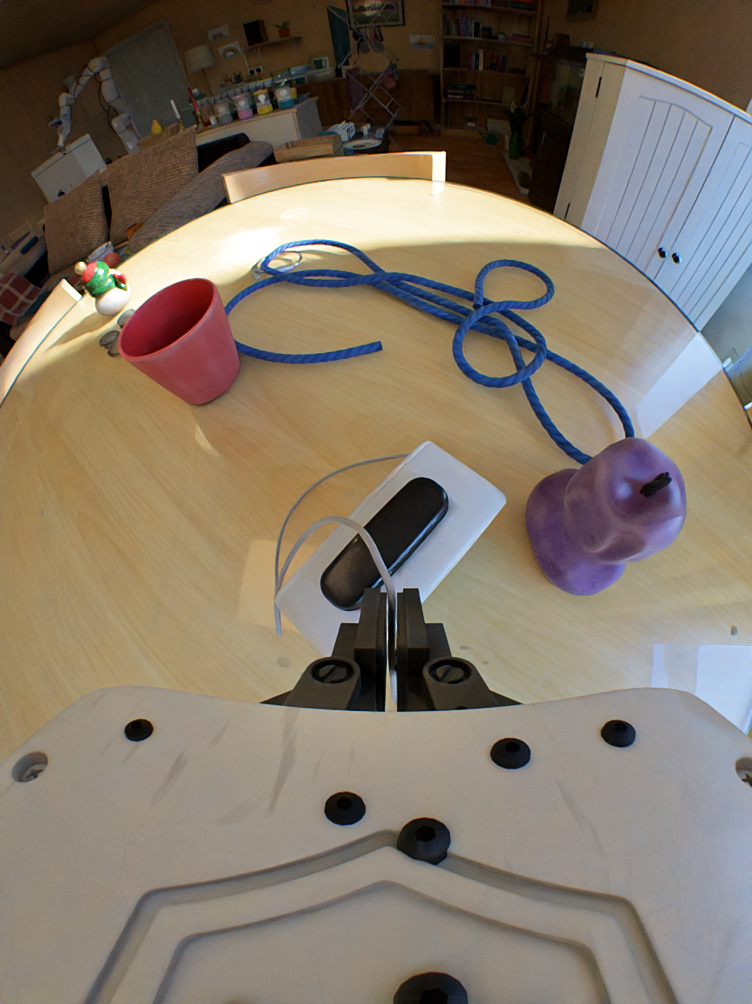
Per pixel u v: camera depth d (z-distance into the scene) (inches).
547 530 8.78
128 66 58.40
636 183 19.43
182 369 10.20
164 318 11.33
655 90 10.12
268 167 21.30
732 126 8.97
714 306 27.83
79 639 10.12
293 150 39.70
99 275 14.00
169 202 32.31
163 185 38.65
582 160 22.23
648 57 16.69
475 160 81.20
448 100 78.66
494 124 85.59
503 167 78.39
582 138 20.69
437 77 75.02
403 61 69.52
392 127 100.65
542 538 8.99
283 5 43.64
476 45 57.61
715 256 22.08
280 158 41.11
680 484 5.65
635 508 5.77
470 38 51.51
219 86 76.19
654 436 10.92
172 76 84.12
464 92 74.53
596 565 8.09
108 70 24.15
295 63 70.39
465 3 38.33
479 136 92.20
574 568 8.33
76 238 43.08
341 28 36.98
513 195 69.33
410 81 70.97
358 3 44.73
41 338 19.26
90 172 44.64
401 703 3.08
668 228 22.14
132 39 41.38
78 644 10.05
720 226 18.66
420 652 2.94
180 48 53.38
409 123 93.83
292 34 56.98
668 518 5.21
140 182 37.62
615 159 18.03
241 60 65.70
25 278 44.63
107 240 47.30
